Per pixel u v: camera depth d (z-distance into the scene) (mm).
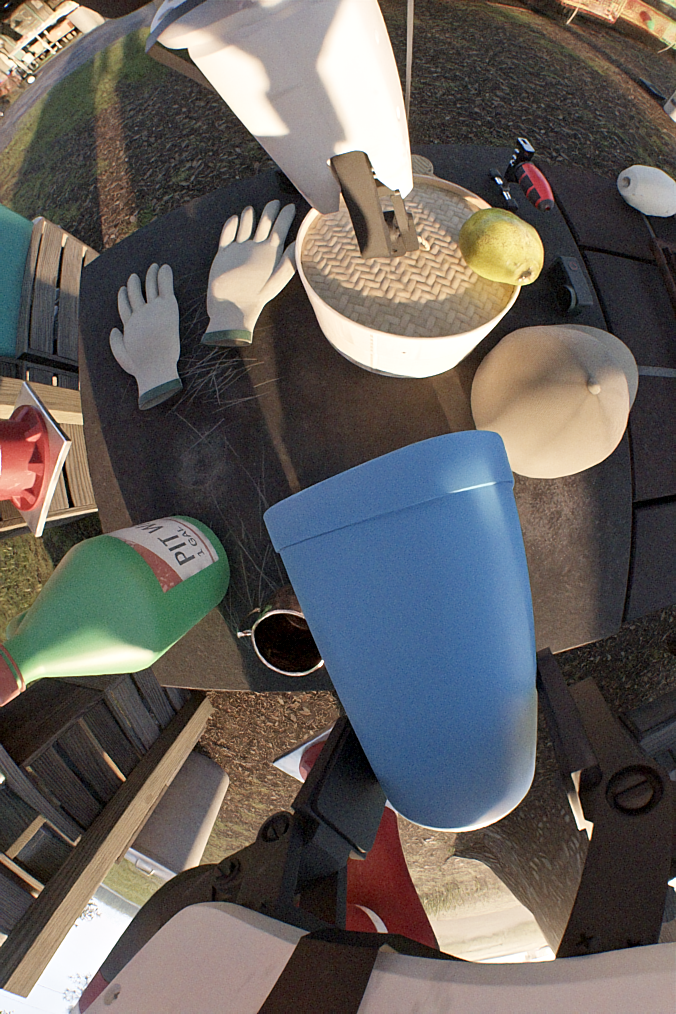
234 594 389
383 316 207
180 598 264
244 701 1070
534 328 216
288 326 305
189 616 283
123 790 591
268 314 303
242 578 382
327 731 409
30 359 545
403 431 318
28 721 512
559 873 693
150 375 318
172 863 650
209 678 432
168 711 945
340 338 254
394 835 277
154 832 725
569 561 322
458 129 452
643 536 301
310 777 67
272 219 251
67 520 877
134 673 843
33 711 560
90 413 360
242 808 1316
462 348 229
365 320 211
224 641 410
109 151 546
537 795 1052
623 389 188
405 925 129
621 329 243
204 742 1183
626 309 232
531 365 212
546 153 416
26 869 242
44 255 459
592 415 200
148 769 688
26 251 410
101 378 345
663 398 253
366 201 70
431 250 181
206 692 1090
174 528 310
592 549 314
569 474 271
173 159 581
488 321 197
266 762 1155
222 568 354
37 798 352
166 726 908
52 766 437
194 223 275
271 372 320
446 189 164
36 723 511
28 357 531
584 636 340
